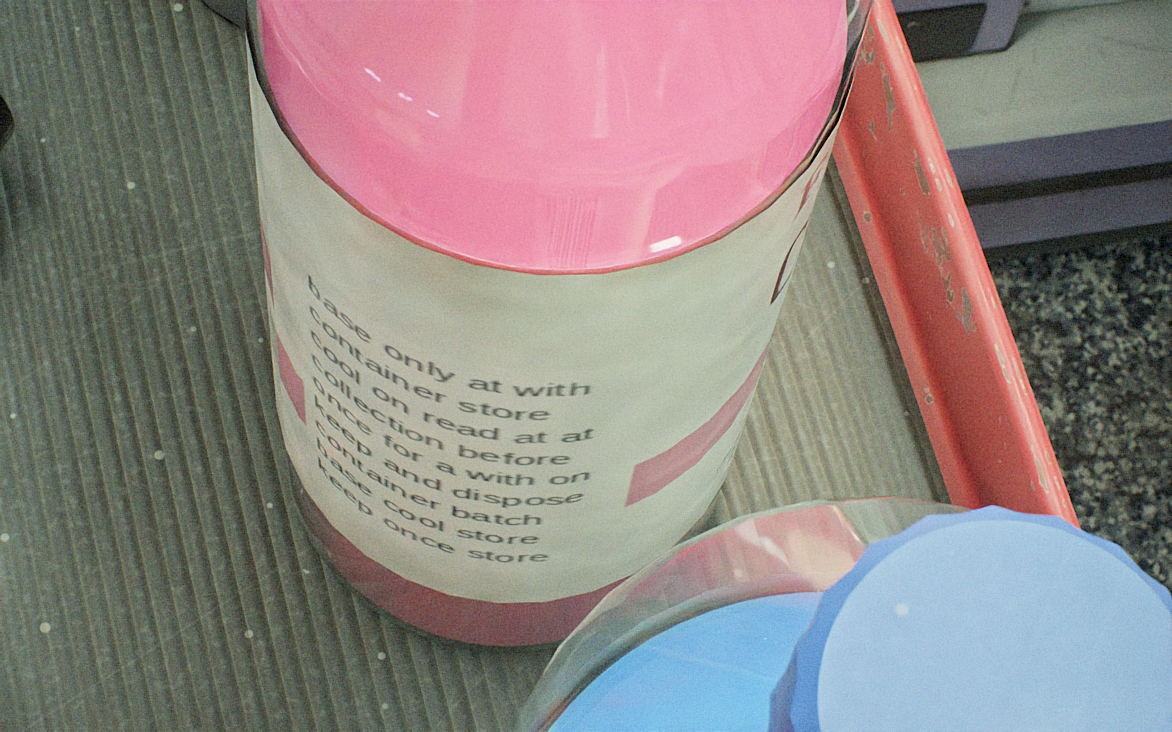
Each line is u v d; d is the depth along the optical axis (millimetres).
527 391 367
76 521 483
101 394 494
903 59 494
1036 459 462
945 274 485
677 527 446
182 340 499
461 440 386
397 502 419
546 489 401
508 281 337
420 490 410
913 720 218
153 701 470
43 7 527
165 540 483
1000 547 225
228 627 477
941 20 1264
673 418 391
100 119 518
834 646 220
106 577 479
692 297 352
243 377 497
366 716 472
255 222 511
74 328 499
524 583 440
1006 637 221
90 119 518
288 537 485
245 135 518
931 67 1303
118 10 528
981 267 477
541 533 419
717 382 390
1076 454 1445
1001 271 1488
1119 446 1449
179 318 501
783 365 506
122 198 511
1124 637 222
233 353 499
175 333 500
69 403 493
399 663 477
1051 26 1319
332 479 432
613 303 344
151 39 526
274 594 480
